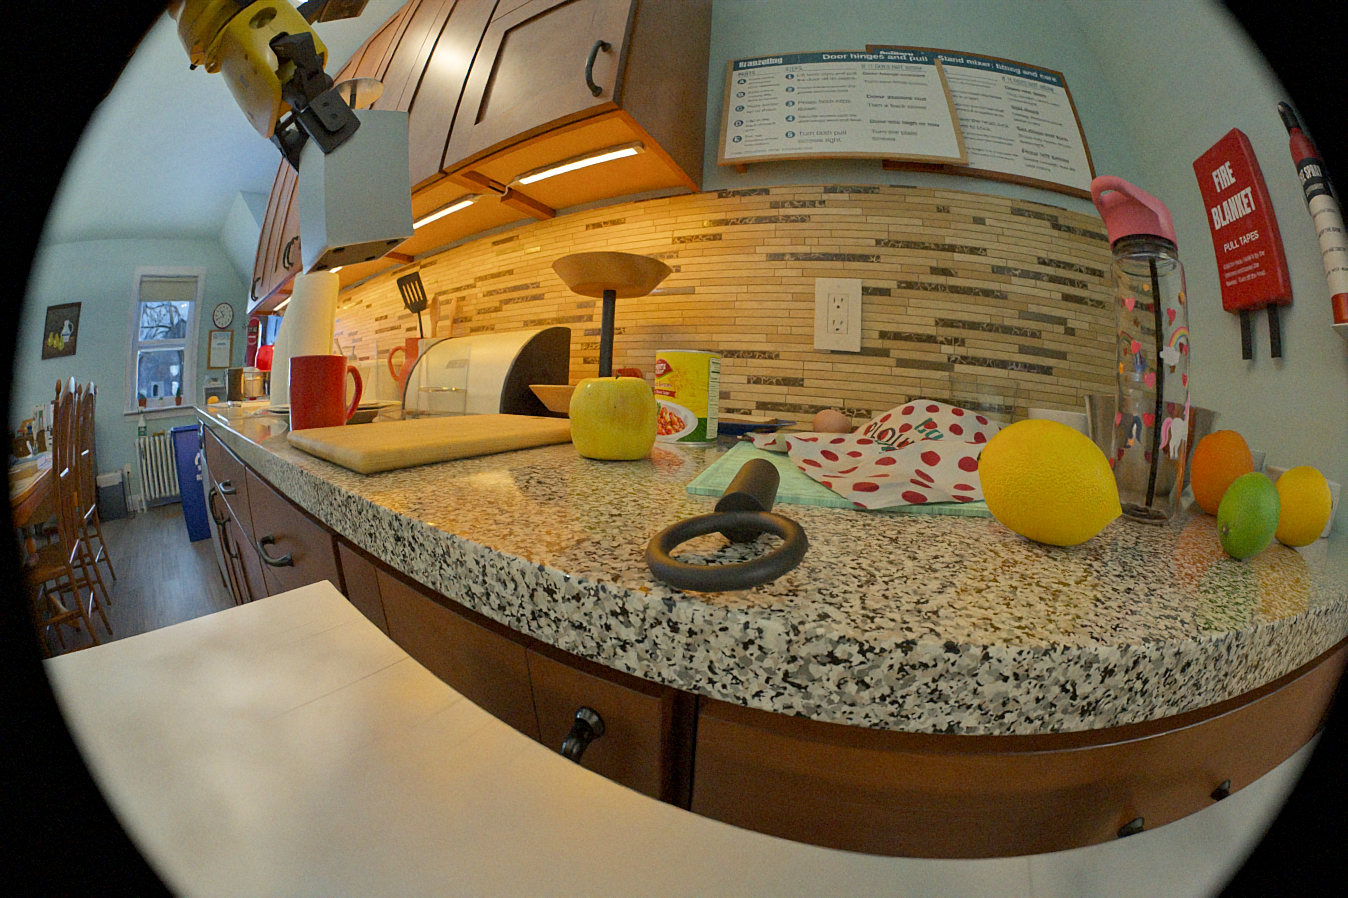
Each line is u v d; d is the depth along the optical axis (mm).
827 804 128
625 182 744
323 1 92
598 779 80
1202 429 200
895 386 659
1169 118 231
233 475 491
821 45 610
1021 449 155
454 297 983
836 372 693
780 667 109
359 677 94
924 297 623
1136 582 105
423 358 782
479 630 188
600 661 132
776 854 60
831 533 187
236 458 457
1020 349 570
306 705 73
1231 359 258
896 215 620
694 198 746
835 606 118
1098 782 82
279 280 989
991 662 87
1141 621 79
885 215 627
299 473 231
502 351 693
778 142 635
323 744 63
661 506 221
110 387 972
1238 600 60
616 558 149
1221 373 287
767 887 51
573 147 595
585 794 75
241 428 412
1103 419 303
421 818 55
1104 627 83
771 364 732
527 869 51
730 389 763
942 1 478
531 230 893
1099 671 73
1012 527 164
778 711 111
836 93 596
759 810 139
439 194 704
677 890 51
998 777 101
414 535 166
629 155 635
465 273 987
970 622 102
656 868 56
